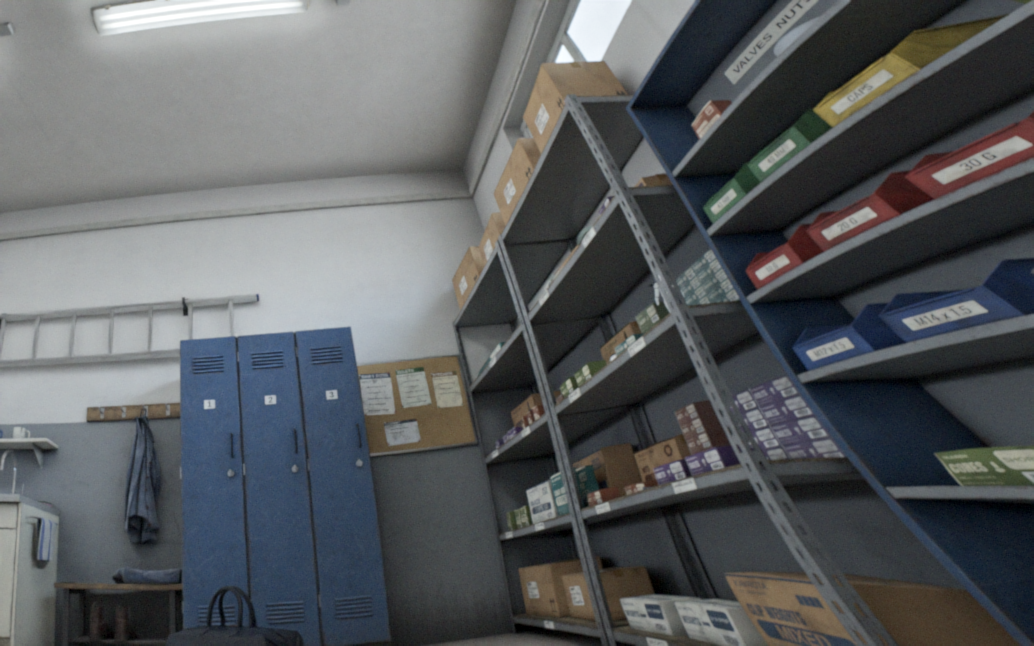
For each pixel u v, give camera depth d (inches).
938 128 43.59
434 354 140.38
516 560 111.87
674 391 77.88
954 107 41.56
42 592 112.69
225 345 126.23
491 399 132.22
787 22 54.52
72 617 116.83
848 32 44.95
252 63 134.46
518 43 119.57
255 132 155.56
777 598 47.63
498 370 119.62
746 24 57.87
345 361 120.97
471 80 138.45
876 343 42.80
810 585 44.68
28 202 178.08
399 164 168.14
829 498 55.21
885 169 47.70
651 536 83.55
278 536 103.85
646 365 69.37
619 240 74.20
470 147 161.05
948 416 45.37
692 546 73.59
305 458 111.26
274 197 172.13
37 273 167.66
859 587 43.47
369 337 145.07
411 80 139.14
